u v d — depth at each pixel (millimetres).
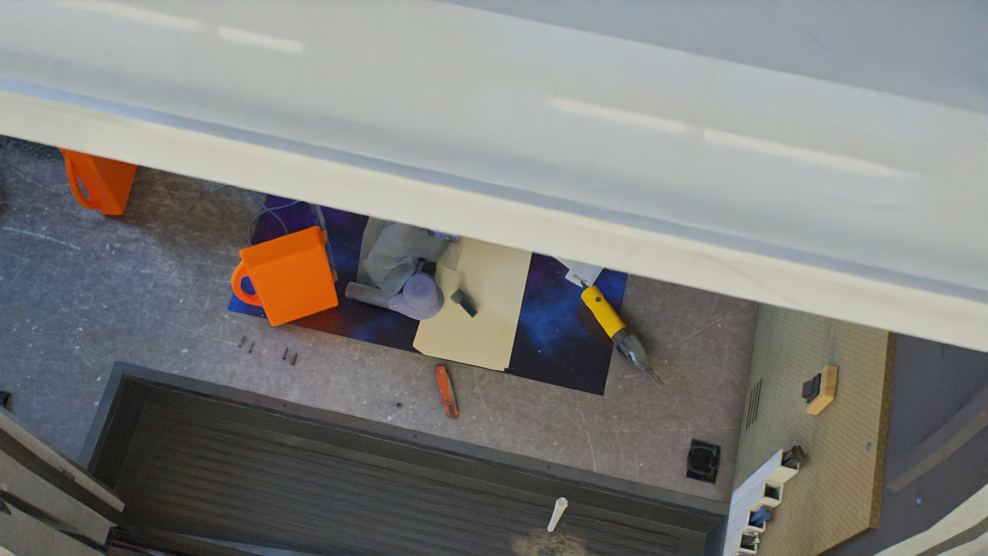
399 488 2357
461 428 2224
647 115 634
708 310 2332
